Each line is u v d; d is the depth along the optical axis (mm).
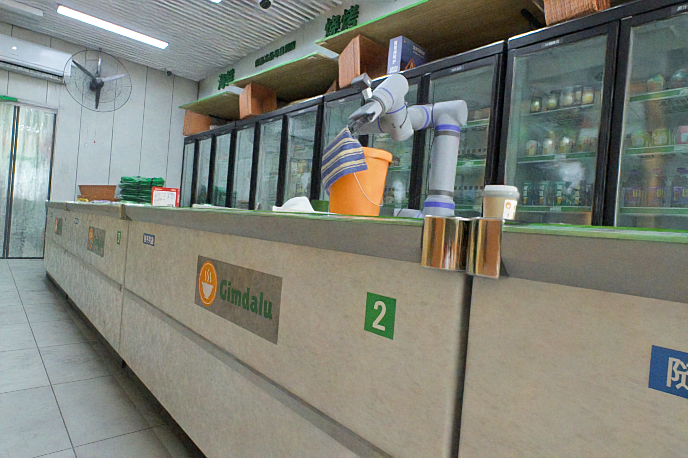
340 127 3991
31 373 1899
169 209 1468
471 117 2881
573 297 481
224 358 1122
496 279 527
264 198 5043
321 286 836
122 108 6103
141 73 6249
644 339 428
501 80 2569
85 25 5027
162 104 6480
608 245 432
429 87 2963
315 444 821
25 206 6899
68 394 1719
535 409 506
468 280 605
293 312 904
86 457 1298
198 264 1312
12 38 5030
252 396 1014
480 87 2871
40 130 8977
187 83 6722
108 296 2188
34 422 1479
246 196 5373
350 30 3465
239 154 5271
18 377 1845
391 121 1666
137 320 1771
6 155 8617
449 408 600
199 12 4445
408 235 635
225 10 4358
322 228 797
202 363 1246
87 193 5562
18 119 8714
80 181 5801
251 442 1005
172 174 6647
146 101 6320
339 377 779
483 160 2745
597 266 439
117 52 5755
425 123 2122
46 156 6791
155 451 1361
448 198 2062
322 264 837
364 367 731
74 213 3162
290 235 890
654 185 2061
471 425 569
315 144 3911
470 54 2722
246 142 5327
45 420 1499
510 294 538
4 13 4862
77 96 5717
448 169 2064
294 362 890
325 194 3914
